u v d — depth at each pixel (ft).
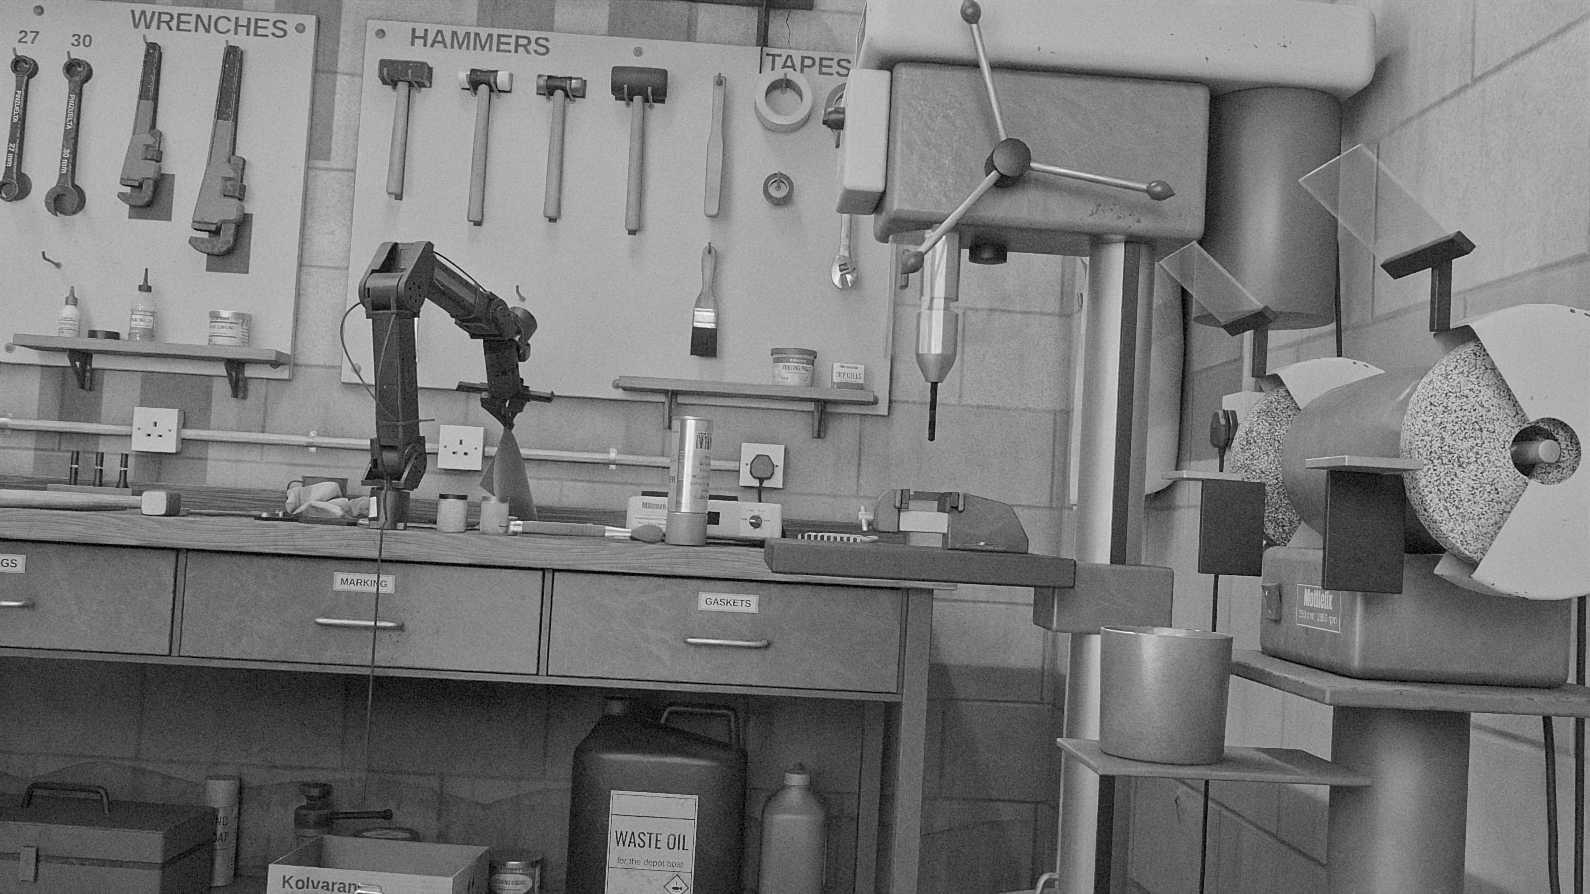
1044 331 9.764
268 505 9.373
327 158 9.553
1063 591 4.968
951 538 5.051
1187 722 3.144
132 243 9.396
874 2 4.876
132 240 9.397
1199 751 3.153
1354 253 5.270
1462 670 3.040
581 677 7.413
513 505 8.449
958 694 9.629
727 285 9.595
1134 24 4.898
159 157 9.325
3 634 7.229
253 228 9.443
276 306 9.430
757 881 9.506
